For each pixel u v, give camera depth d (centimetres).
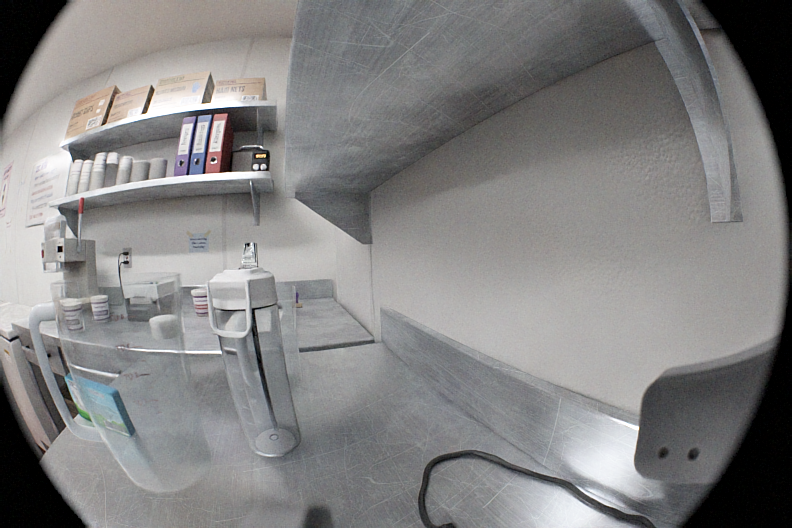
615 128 14.4
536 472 16.9
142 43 67.3
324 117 29.6
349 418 32.9
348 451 25.4
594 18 8.3
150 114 72.3
